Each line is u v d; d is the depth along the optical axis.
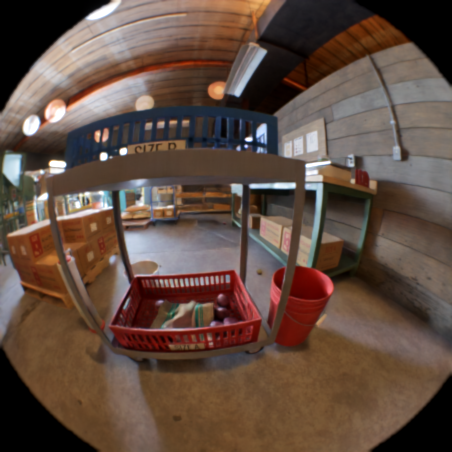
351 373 0.332
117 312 0.437
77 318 0.520
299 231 0.386
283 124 2.158
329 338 0.595
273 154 0.342
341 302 0.868
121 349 0.360
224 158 0.293
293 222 0.373
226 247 2.004
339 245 1.026
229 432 0.174
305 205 1.967
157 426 0.143
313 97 1.317
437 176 0.288
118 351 0.360
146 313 0.642
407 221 0.630
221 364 0.517
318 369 0.426
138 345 0.405
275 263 1.557
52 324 0.335
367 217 0.989
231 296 0.874
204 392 0.361
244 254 0.886
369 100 0.634
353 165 1.065
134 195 6.675
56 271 0.509
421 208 0.489
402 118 0.411
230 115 0.290
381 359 0.311
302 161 0.334
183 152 0.269
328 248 0.996
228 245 2.074
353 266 1.096
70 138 0.181
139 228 2.784
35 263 0.405
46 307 0.412
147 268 1.039
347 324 0.655
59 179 0.186
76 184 0.211
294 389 0.353
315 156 1.607
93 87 2.092
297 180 0.344
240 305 0.760
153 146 0.269
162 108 0.245
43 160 3.710
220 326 0.458
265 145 0.331
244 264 0.905
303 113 1.616
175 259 1.595
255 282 1.225
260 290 1.115
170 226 3.046
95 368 0.284
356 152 1.032
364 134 0.870
